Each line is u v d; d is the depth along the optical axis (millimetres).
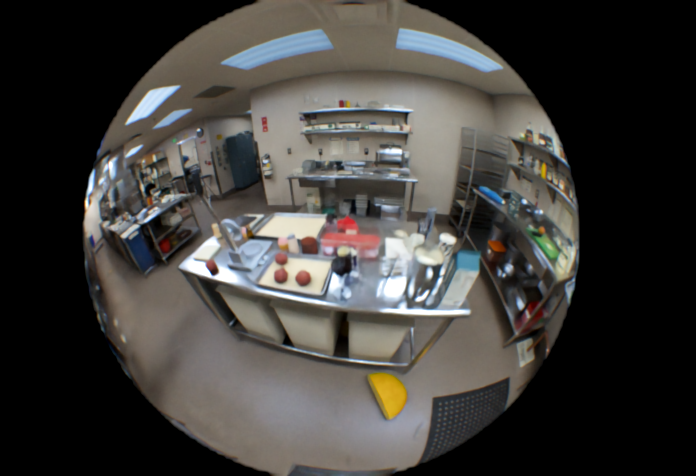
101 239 3582
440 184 2800
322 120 2691
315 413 865
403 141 2597
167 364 963
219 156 4574
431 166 2687
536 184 1211
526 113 932
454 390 837
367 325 831
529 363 603
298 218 1320
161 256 2222
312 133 2580
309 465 431
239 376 1075
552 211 934
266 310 1053
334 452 565
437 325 1403
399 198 3126
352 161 2932
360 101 2400
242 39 781
